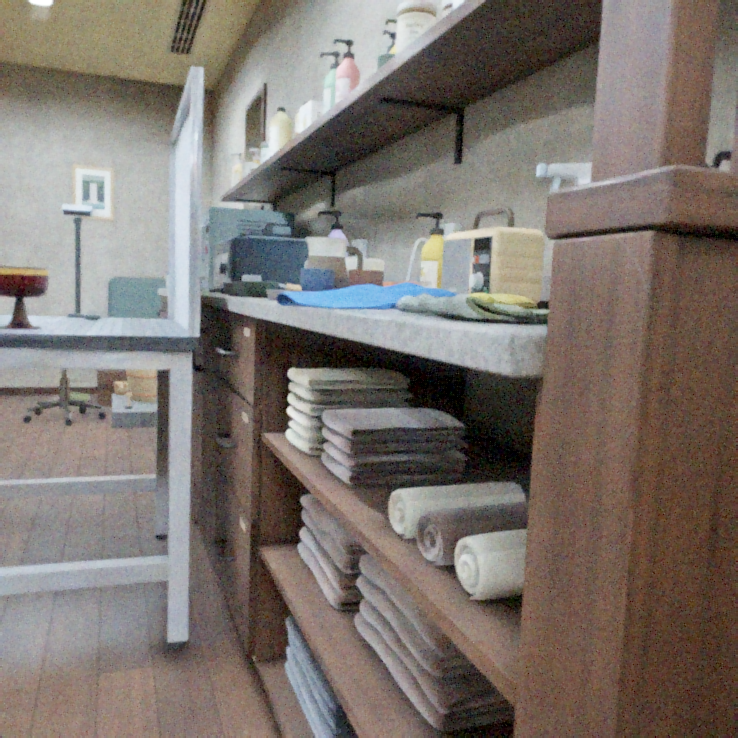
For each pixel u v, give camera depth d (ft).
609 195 1.245
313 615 3.835
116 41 15.136
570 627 1.348
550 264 4.275
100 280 18.216
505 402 4.686
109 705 4.877
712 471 1.243
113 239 18.208
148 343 5.295
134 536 8.162
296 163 7.890
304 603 3.978
